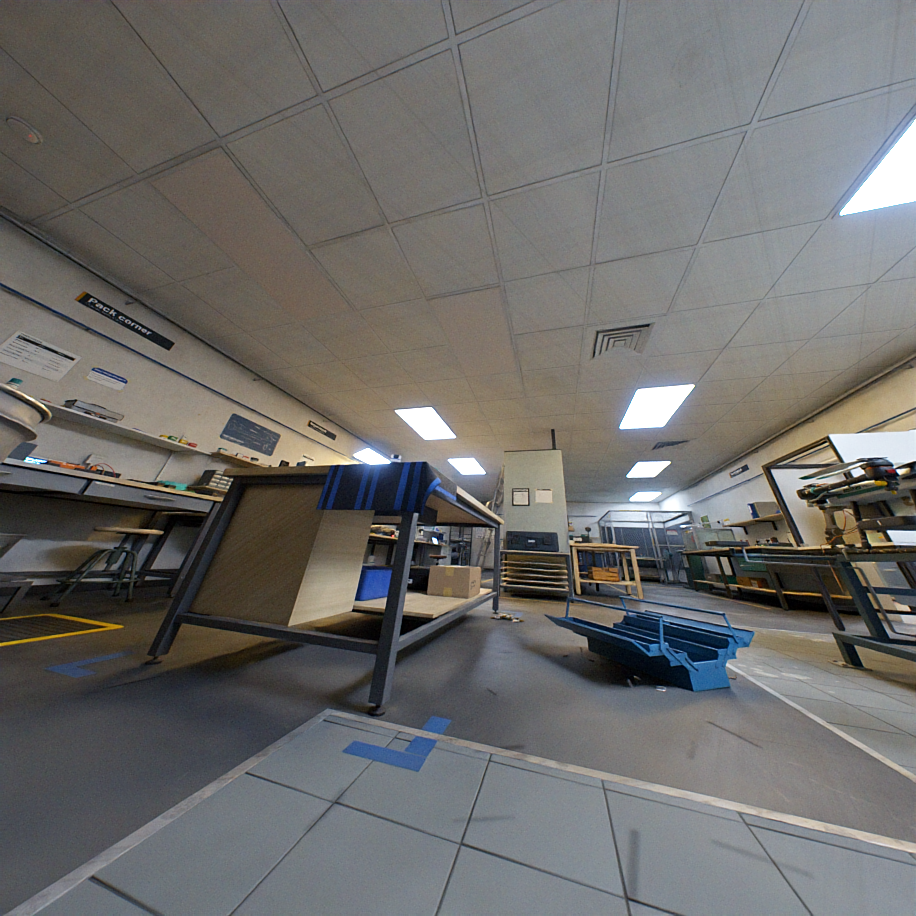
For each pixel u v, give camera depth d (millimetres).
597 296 2310
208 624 987
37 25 1220
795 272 2042
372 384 3709
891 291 2137
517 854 415
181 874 367
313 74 1313
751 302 2285
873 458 1316
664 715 830
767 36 1150
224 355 3113
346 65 1277
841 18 1105
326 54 1251
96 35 1236
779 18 1112
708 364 3004
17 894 337
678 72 1246
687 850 436
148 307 2537
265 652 1140
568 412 4127
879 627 1416
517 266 2110
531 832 450
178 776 519
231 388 3283
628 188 1638
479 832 445
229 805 467
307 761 573
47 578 2016
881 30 1124
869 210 1666
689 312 2407
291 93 1364
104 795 472
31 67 1331
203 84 1352
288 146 1545
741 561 4150
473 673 1051
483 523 2555
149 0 1149
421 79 1302
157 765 541
